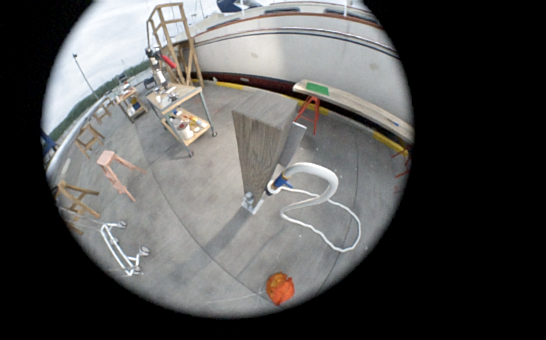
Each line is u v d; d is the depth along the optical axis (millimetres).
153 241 726
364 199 583
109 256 437
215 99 2636
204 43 2372
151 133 2123
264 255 594
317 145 1270
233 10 2156
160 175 1357
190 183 1231
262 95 221
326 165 1043
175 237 781
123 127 2704
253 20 1346
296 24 1017
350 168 897
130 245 639
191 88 1262
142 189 1210
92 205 937
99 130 3265
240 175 1219
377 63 533
